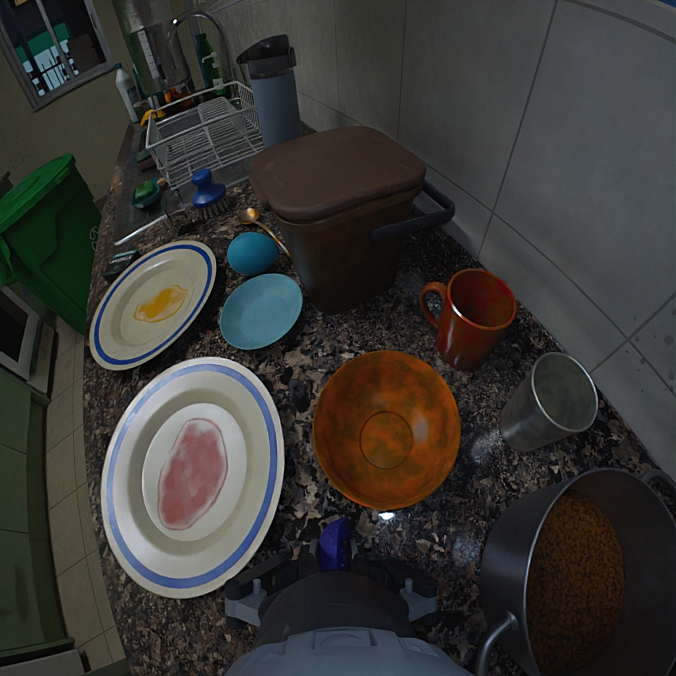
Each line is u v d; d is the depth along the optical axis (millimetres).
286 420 288
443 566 231
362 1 258
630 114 137
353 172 241
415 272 407
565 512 253
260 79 331
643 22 96
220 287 372
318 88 458
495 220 300
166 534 213
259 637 73
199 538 217
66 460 920
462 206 332
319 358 327
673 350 186
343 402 279
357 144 276
